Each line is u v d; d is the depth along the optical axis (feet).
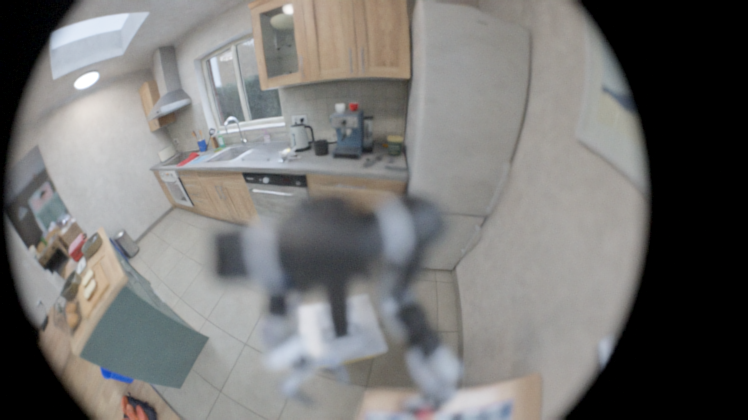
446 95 2.018
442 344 0.779
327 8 2.268
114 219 4.733
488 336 1.795
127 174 5.314
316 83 4.285
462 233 3.353
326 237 0.644
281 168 3.917
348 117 3.370
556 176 1.092
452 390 0.649
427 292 3.923
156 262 5.128
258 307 4.023
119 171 4.851
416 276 0.988
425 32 1.550
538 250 1.339
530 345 0.829
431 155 2.669
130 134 5.057
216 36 3.753
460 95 1.928
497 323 1.727
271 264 0.718
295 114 5.033
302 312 2.580
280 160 4.278
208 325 3.449
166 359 1.829
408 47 2.397
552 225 1.137
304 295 0.854
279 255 0.729
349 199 0.824
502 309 1.753
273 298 1.195
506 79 1.429
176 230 6.771
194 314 3.651
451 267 4.096
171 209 8.174
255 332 3.443
